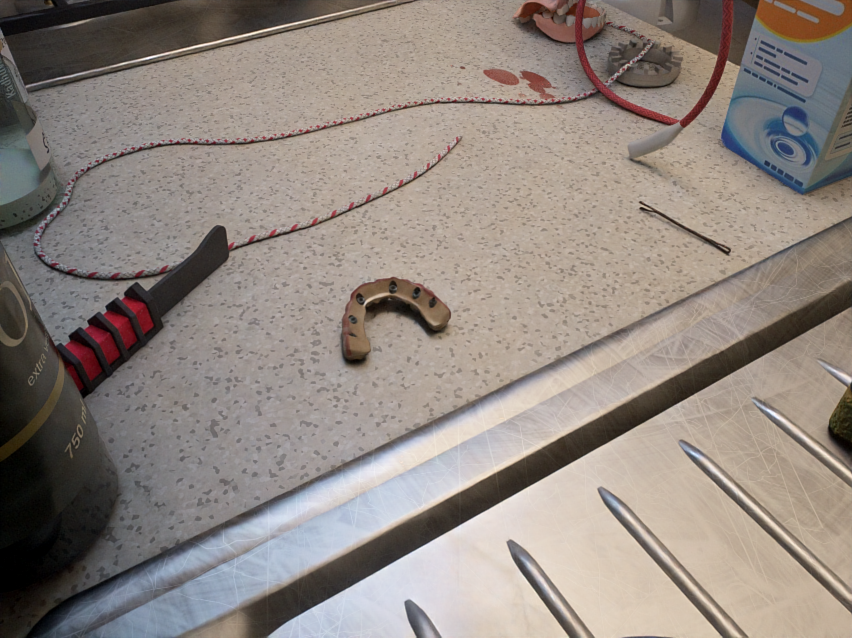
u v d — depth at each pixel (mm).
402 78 553
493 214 425
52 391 236
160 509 285
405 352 345
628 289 376
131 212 430
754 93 442
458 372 336
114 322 334
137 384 332
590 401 319
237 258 398
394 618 257
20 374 219
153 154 477
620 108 516
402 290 359
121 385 332
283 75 559
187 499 288
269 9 639
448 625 255
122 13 636
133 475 297
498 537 279
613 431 313
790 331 355
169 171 462
